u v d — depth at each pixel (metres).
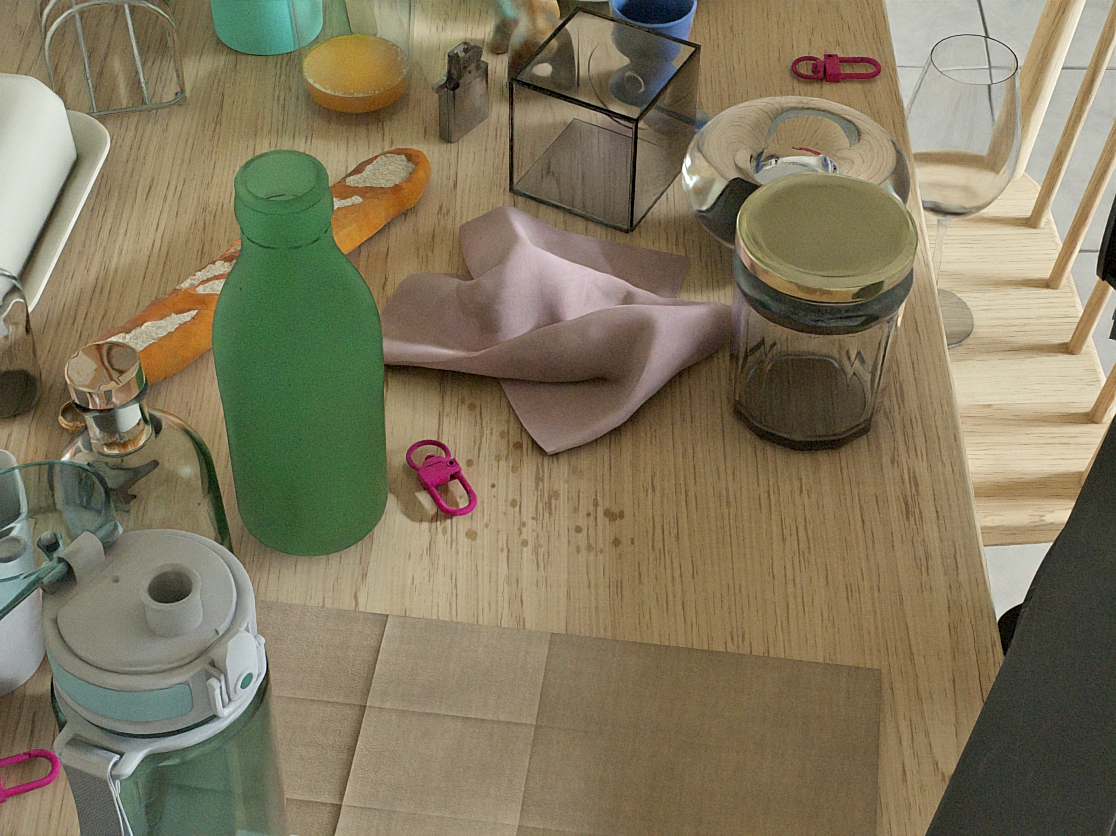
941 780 0.937
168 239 1.181
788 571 1.019
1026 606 0.987
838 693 0.964
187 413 1.087
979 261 1.634
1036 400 1.529
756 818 0.916
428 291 1.125
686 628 0.994
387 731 0.945
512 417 1.089
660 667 0.972
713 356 1.123
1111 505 0.514
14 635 0.938
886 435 1.084
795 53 1.313
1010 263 1.633
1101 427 1.511
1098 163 1.539
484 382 1.106
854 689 0.965
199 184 1.215
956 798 0.434
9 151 1.138
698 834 0.910
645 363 1.075
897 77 1.298
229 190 1.212
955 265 1.630
